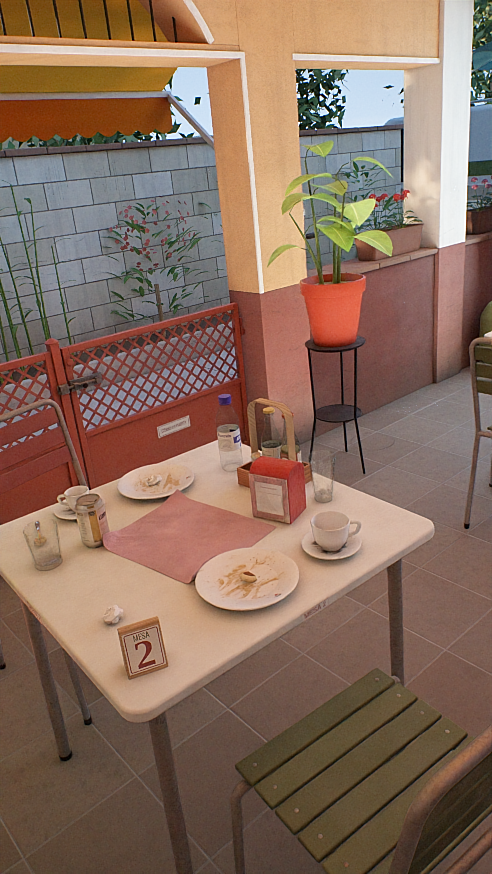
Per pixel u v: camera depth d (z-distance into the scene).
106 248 5.428
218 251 6.191
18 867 1.578
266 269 3.278
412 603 2.353
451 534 2.746
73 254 5.252
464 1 3.750
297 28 3.056
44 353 2.755
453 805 0.830
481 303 4.702
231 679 2.090
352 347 3.080
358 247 3.947
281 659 2.152
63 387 2.810
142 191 5.522
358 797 1.173
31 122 3.290
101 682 1.092
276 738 1.310
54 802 1.734
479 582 2.429
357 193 7.258
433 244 4.179
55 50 2.359
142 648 1.087
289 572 1.298
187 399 3.313
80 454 2.969
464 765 0.763
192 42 2.823
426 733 1.287
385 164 7.449
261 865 1.526
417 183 4.126
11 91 3.205
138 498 1.656
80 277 5.337
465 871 1.057
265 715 1.940
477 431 2.645
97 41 2.460
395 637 1.565
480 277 4.611
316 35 3.140
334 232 2.883
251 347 3.475
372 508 1.539
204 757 1.822
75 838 1.633
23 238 4.669
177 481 1.750
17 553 1.503
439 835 0.846
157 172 5.573
